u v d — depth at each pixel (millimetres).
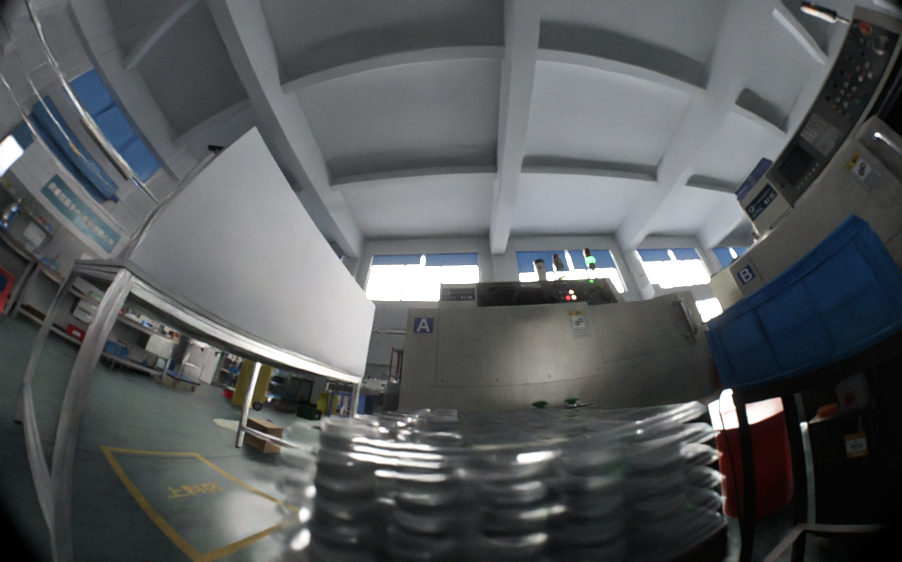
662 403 433
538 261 1394
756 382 188
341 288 1431
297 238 983
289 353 878
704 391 413
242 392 2851
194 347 4121
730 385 249
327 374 1187
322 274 1208
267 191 764
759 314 214
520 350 593
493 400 520
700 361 471
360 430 111
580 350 571
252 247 701
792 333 139
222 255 562
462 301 1169
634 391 474
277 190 824
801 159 267
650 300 644
